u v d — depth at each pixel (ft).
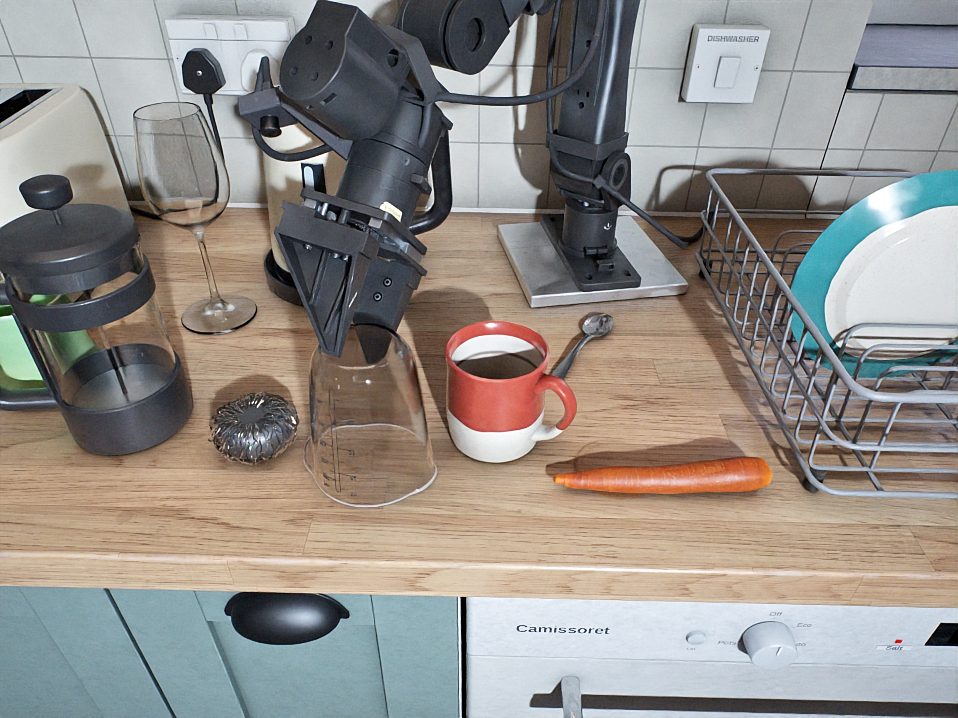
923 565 1.605
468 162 3.065
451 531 1.667
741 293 2.470
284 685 2.121
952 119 2.914
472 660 2.015
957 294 1.814
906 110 2.895
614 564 1.595
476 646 1.944
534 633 1.899
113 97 2.921
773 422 2.012
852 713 2.164
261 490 1.766
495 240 2.958
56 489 1.759
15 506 1.711
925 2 3.443
